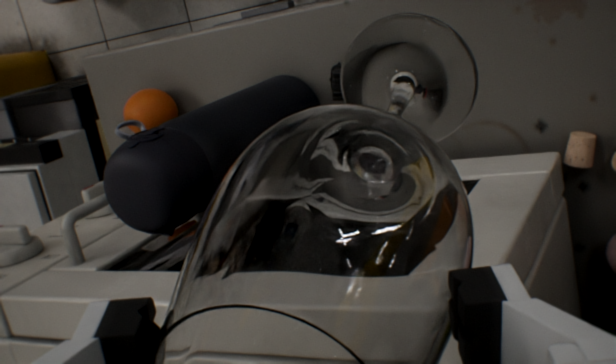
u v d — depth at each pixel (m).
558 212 0.489
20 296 0.463
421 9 0.534
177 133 0.462
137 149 0.438
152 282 0.431
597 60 0.487
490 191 0.453
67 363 0.141
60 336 0.454
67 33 1.947
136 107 0.643
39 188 1.325
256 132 0.513
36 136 1.482
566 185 0.527
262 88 0.563
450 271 0.161
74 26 1.926
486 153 0.548
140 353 0.151
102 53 0.704
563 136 0.516
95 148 1.455
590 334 0.132
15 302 0.465
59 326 0.450
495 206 0.425
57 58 1.998
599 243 0.529
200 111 0.499
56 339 0.466
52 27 1.966
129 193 0.443
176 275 0.434
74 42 1.946
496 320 0.149
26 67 1.931
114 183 0.447
